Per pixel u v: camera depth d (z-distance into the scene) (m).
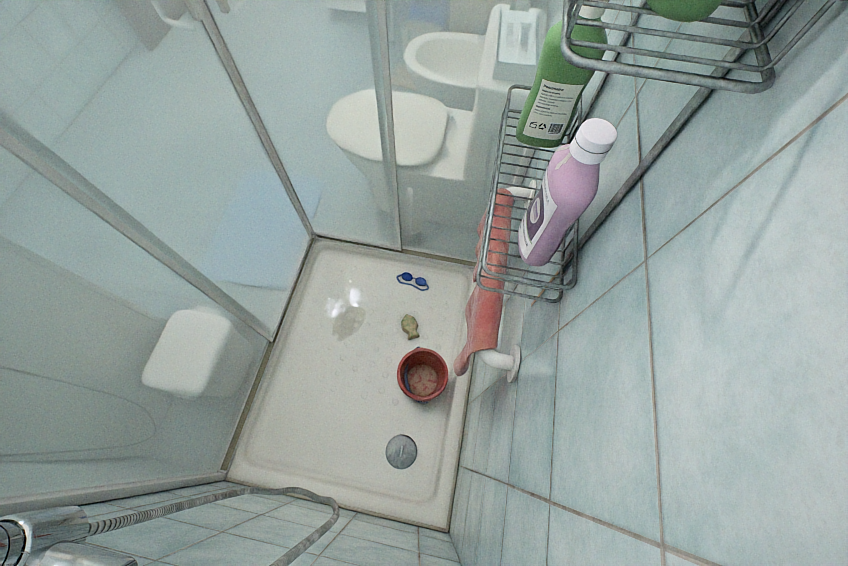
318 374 1.394
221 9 0.739
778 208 0.184
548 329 0.526
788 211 0.178
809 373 0.153
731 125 0.229
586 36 0.427
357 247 1.578
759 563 0.159
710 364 0.209
